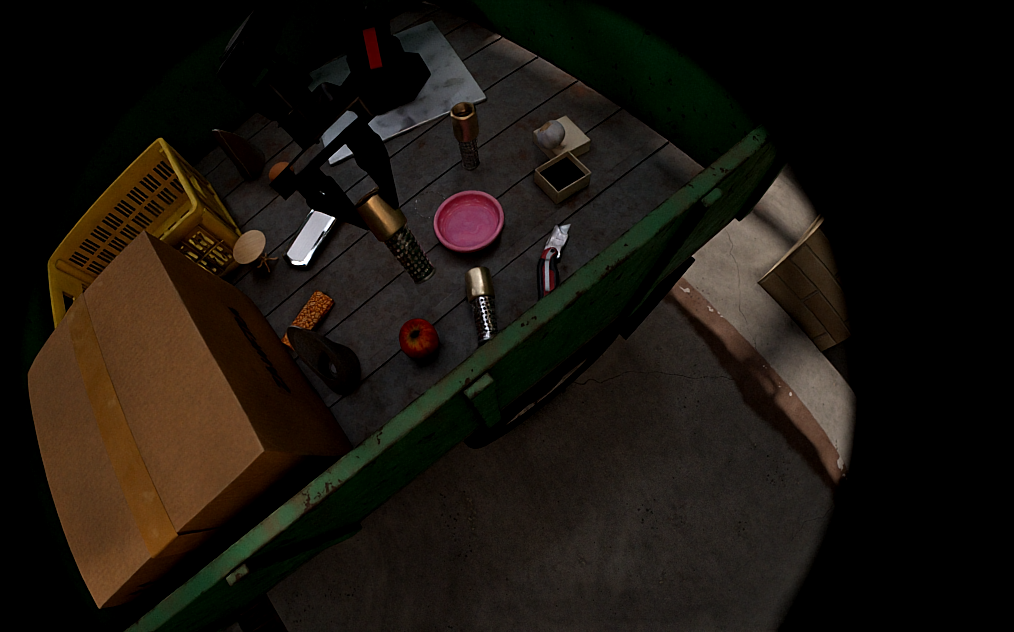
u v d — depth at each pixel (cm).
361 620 108.7
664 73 52.3
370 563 112.0
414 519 112.3
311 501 33.4
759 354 101.6
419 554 109.7
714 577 92.0
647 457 102.7
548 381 69.1
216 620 54.1
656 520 98.7
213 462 37.6
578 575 99.8
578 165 62.3
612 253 32.7
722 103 47.3
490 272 63.6
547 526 104.4
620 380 108.8
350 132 35.2
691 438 101.2
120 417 41.6
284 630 112.6
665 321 109.5
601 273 32.5
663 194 60.6
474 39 77.7
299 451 43.1
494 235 61.6
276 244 74.5
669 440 102.4
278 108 34.1
